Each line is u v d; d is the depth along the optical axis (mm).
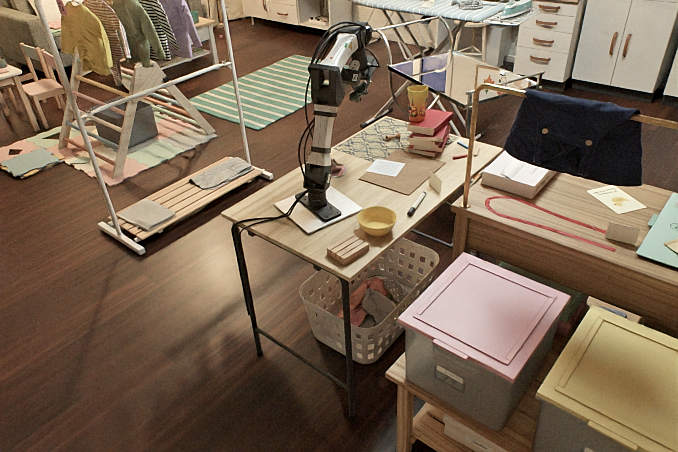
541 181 1787
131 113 3514
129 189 3469
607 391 1275
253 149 3848
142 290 2652
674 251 1494
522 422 1503
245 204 1907
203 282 2677
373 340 2095
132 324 2462
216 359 2265
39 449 1965
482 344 1410
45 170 3741
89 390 2169
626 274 1481
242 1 6440
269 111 4379
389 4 3430
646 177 3268
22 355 2343
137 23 2528
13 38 5137
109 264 2836
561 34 4141
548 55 4278
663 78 4174
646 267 1467
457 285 1601
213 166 3508
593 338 1409
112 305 2574
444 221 3000
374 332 2061
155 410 2073
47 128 4323
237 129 4140
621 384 1289
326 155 1774
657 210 1681
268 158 3724
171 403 2096
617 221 1645
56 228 3141
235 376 2186
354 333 2080
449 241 2848
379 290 2380
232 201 3287
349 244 1642
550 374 1322
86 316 2521
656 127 3801
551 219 1671
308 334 2354
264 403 2073
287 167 3604
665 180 3230
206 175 3357
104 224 3071
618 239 1565
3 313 2569
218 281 2677
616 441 1177
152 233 2923
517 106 4221
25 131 4303
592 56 4186
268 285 2633
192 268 2772
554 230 1623
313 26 5925
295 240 1716
